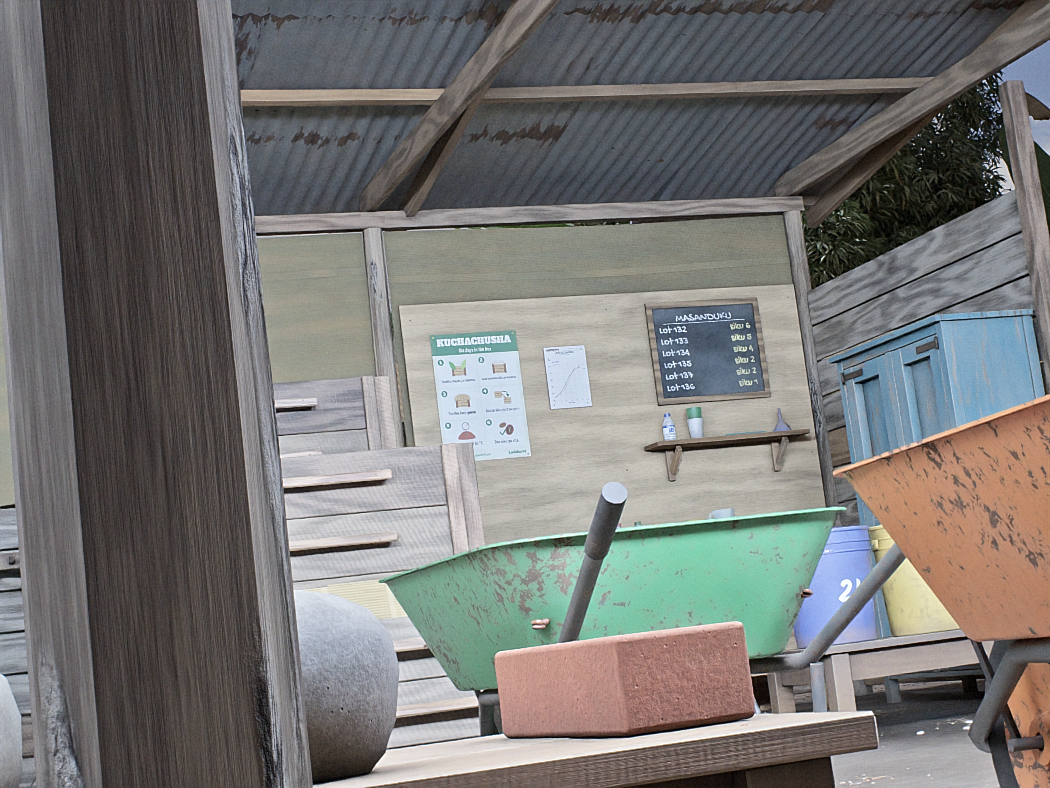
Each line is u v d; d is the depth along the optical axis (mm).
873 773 4383
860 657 5693
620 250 8858
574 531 8504
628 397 8707
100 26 706
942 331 7119
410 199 8410
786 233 9158
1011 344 7215
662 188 9143
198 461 690
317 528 5056
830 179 9434
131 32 707
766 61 7920
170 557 677
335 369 8306
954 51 8223
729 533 2833
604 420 8648
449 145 7834
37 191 702
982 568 1964
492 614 2909
